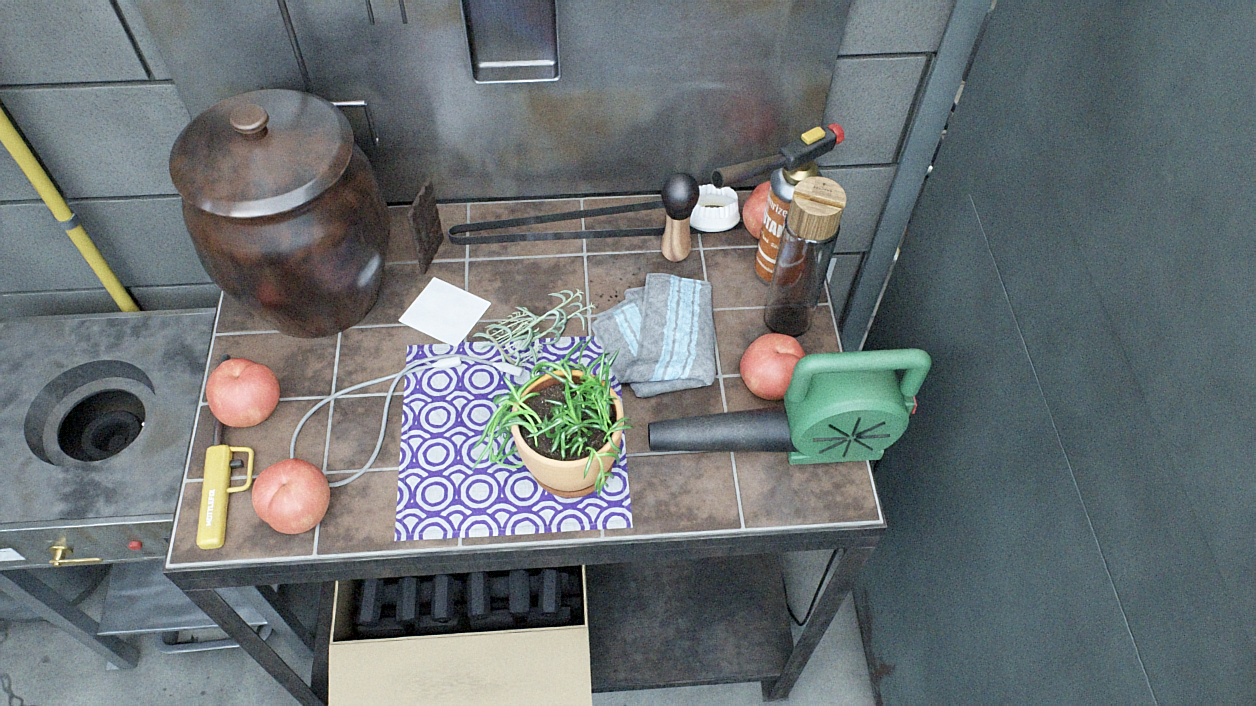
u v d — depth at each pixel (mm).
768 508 1131
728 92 1264
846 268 1615
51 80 1185
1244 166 724
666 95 1261
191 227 1086
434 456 1160
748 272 1328
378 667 1457
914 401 1108
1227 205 745
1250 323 726
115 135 1263
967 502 1280
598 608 1696
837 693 1778
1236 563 756
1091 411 962
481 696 1454
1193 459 802
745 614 1694
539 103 1257
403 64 1189
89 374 1432
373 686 1451
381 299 1293
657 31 1176
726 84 1253
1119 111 883
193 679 1774
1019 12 1068
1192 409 800
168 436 1351
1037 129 1038
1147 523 876
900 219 1504
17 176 1311
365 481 1142
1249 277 725
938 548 1394
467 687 1456
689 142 1334
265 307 1137
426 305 1286
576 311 1287
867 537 1148
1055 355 1028
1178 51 794
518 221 1360
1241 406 741
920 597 1481
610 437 1033
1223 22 738
